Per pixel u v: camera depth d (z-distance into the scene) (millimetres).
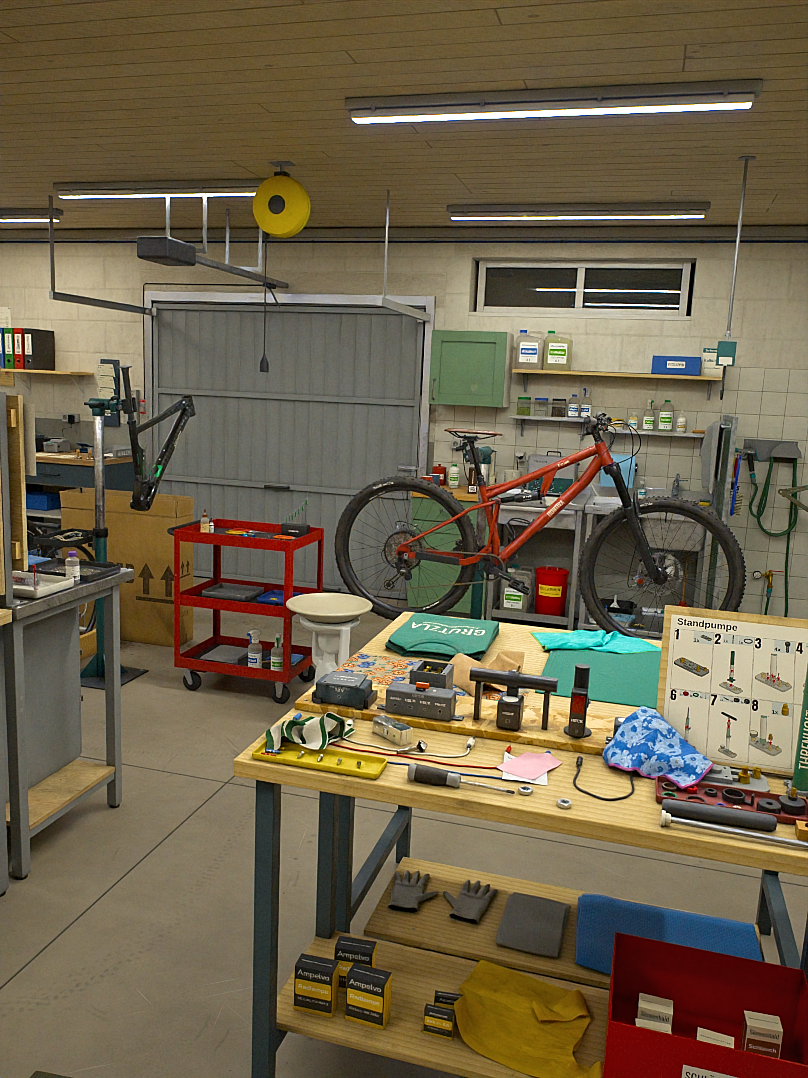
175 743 3825
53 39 2944
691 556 5967
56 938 2480
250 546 4217
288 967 2398
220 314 6609
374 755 1750
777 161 4041
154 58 3079
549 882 2871
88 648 4924
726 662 1822
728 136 3692
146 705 4248
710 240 5605
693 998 1957
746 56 2825
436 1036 1872
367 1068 2057
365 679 1995
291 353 6503
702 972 1941
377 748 1785
